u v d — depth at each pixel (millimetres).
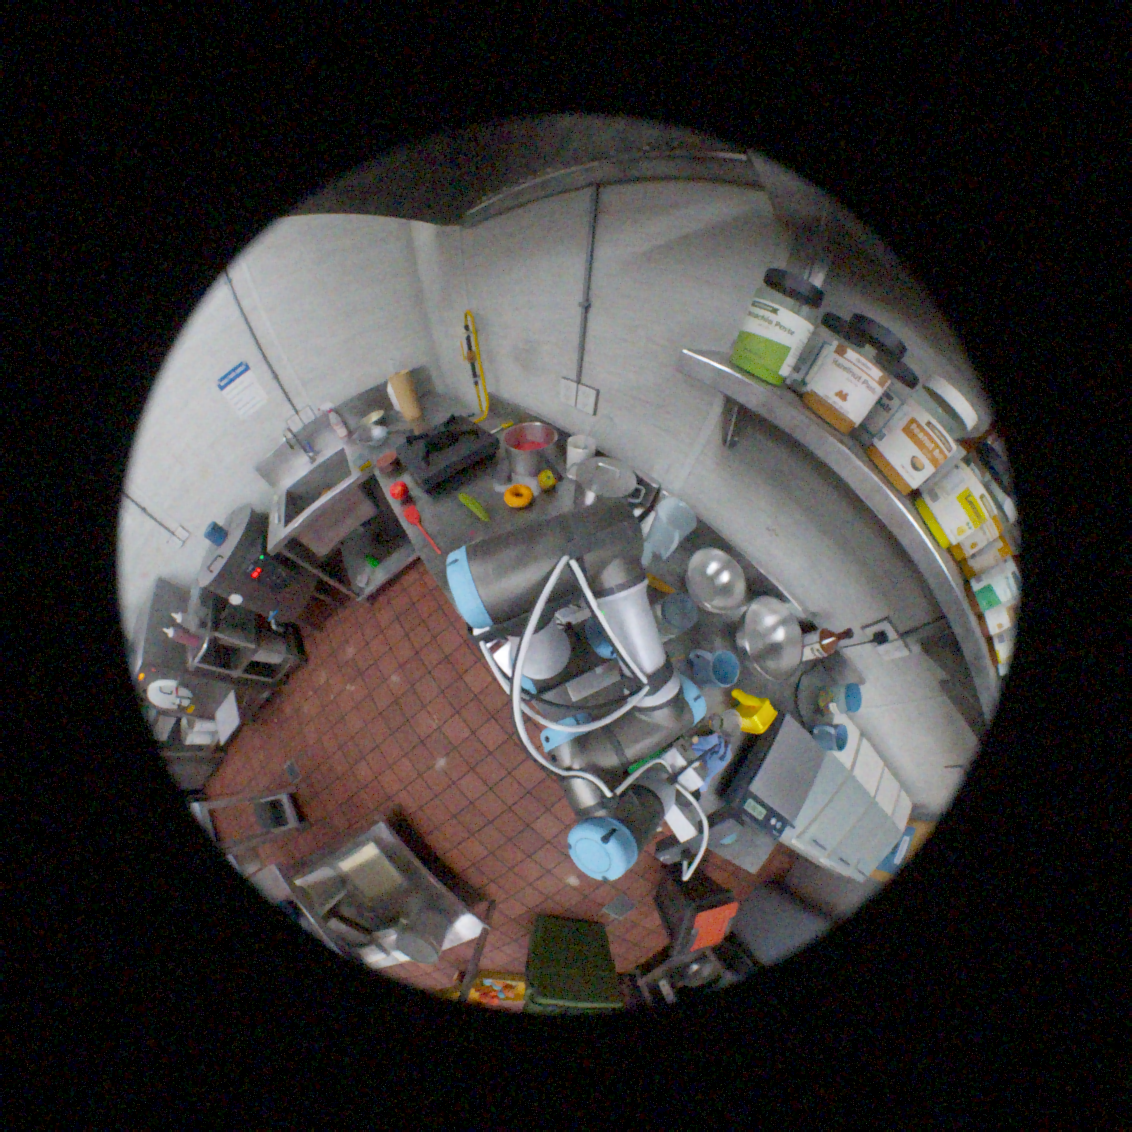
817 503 381
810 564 467
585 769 174
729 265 196
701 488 626
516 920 482
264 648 779
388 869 451
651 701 200
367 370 908
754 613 589
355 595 1245
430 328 983
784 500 448
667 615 454
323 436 935
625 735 194
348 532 998
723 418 450
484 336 784
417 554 1501
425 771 961
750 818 288
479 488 804
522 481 829
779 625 557
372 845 510
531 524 199
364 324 694
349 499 903
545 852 779
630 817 141
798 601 537
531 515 751
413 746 1024
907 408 86
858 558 344
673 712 198
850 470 161
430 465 757
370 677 1187
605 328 479
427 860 649
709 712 482
